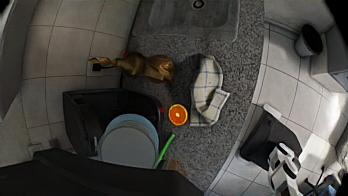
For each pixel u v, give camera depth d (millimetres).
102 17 394
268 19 684
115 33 489
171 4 522
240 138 1111
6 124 148
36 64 241
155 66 359
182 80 431
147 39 494
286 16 458
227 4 408
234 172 1162
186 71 417
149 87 519
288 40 647
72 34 325
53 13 206
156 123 469
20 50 136
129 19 510
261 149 849
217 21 462
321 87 462
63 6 224
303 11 230
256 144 861
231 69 332
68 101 272
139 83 549
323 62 290
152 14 473
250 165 1050
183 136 457
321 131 478
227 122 360
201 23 508
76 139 265
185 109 433
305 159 610
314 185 400
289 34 616
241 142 1107
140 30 508
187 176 468
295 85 700
